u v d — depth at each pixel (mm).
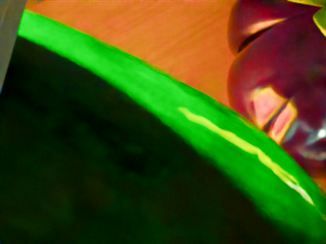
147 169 94
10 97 92
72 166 91
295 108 372
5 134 90
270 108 378
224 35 445
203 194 95
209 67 444
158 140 96
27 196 89
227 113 111
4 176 89
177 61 446
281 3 377
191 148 98
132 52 449
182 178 95
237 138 104
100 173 91
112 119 95
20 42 98
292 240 99
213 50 444
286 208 101
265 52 377
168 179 94
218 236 94
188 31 447
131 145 94
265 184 101
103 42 110
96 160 92
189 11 448
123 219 91
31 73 95
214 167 98
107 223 90
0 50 54
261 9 382
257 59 379
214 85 442
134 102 98
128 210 91
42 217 88
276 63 373
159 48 447
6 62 55
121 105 97
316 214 104
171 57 446
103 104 96
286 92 372
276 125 379
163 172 94
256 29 385
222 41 445
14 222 88
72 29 108
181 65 445
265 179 101
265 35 380
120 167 93
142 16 450
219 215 95
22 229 88
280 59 372
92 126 94
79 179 91
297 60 369
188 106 104
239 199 97
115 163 93
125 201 91
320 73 366
